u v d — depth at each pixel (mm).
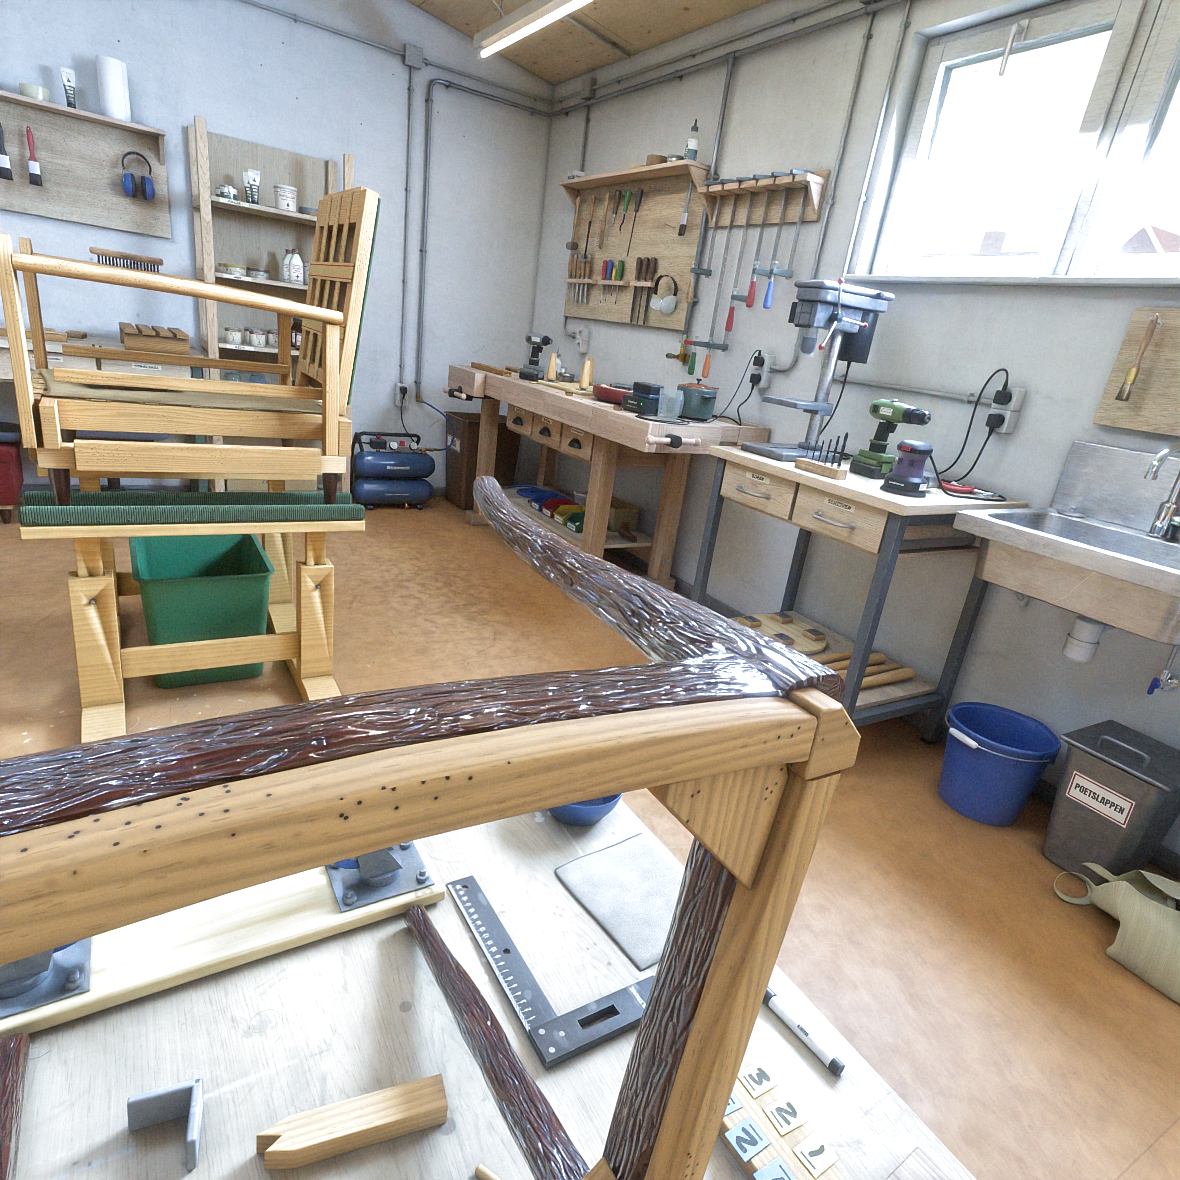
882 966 1566
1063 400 2155
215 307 3578
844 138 2702
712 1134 406
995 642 2367
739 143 3159
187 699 2184
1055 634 2215
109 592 1910
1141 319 1962
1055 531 2105
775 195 2986
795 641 2646
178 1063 640
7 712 2019
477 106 4209
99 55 3266
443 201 4286
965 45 2390
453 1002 666
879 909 1726
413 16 3910
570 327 4413
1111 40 2062
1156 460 1794
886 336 2621
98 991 670
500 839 952
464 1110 631
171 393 2059
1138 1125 1320
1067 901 1843
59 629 2492
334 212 2212
